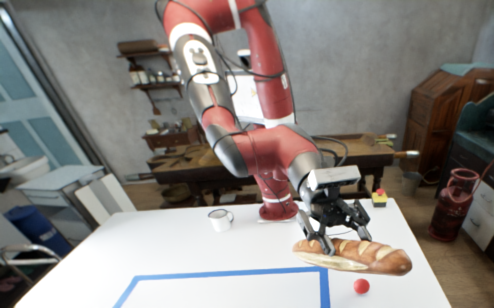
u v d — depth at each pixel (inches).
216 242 41.30
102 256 39.38
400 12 102.18
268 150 18.69
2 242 74.91
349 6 99.81
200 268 36.57
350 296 31.86
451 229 91.88
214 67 18.68
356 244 15.87
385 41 109.32
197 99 17.97
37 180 65.96
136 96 115.98
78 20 93.92
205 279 34.81
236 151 17.90
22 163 89.74
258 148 18.35
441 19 104.53
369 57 113.35
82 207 67.36
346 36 107.12
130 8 93.63
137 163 138.98
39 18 91.48
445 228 92.22
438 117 107.68
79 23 94.63
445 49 112.70
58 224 72.10
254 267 36.43
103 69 106.88
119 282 34.78
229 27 21.36
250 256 38.33
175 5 18.24
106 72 107.82
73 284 34.70
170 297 32.45
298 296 32.08
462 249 92.53
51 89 107.14
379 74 118.59
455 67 104.96
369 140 97.57
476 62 111.65
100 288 33.98
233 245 40.55
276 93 25.94
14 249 44.60
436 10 102.20
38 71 101.71
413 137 127.03
